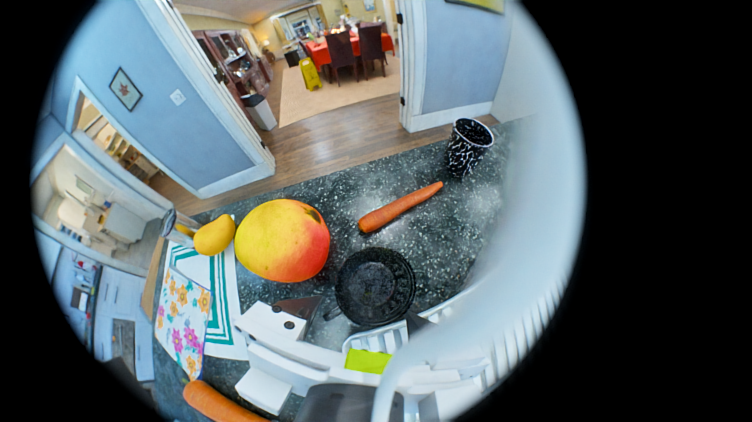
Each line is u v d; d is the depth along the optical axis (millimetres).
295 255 158
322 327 172
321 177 331
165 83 784
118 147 3189
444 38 677
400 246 205
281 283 230
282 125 2335
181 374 127
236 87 2407
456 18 509
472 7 373
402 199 224
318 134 1914
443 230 190
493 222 153
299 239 163
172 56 642
